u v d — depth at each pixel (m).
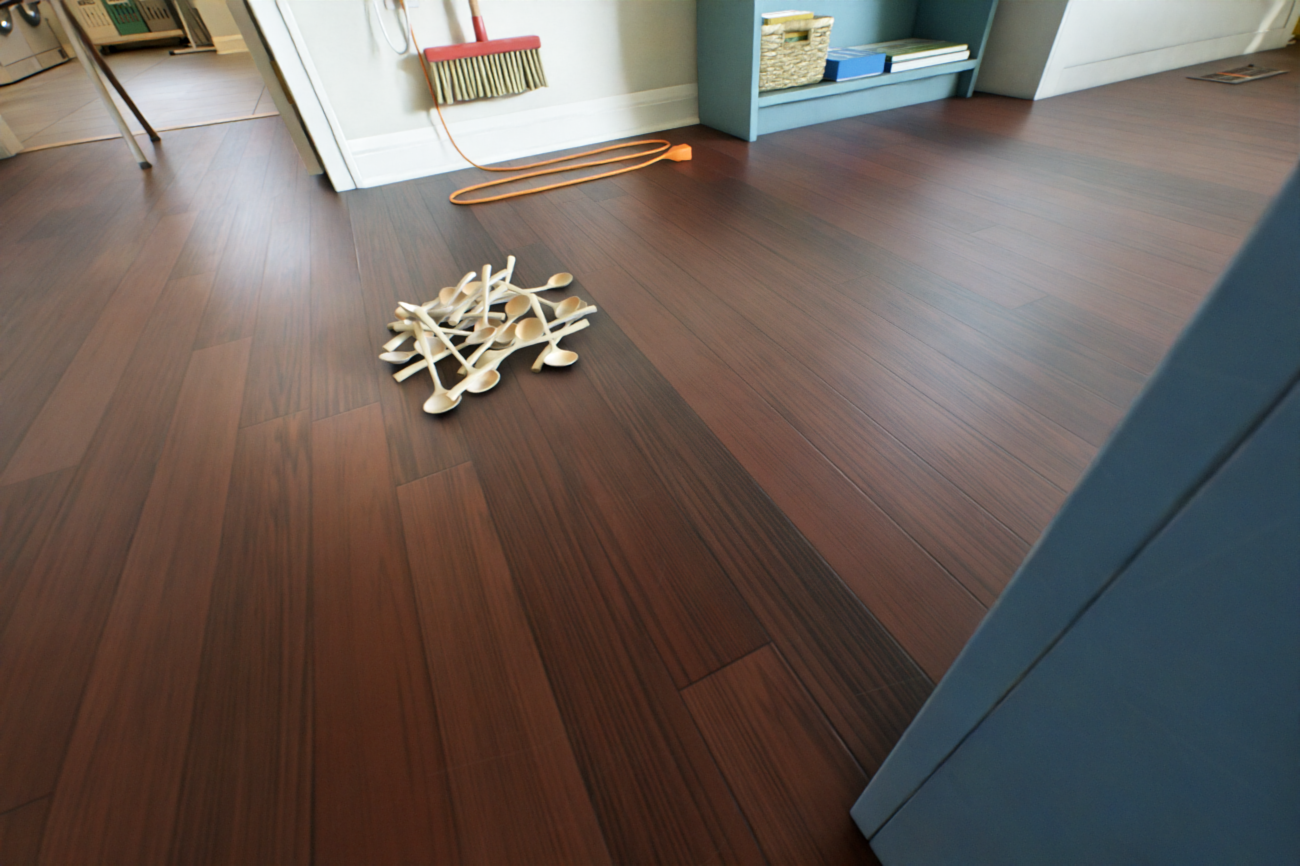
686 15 1.490
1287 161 1.125
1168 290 0.768
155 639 0.451
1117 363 0.650
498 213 1.167
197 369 0.767
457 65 1.277
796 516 0.508
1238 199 0.992
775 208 1.092
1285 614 0.097
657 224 1.063
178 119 2.249
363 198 1.308
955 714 0.198
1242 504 0.098
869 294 0.810
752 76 1.370
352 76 1.254
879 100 1.631
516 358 0.736
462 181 1.359
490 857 0.327
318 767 0.370
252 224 1.216
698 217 1.078
